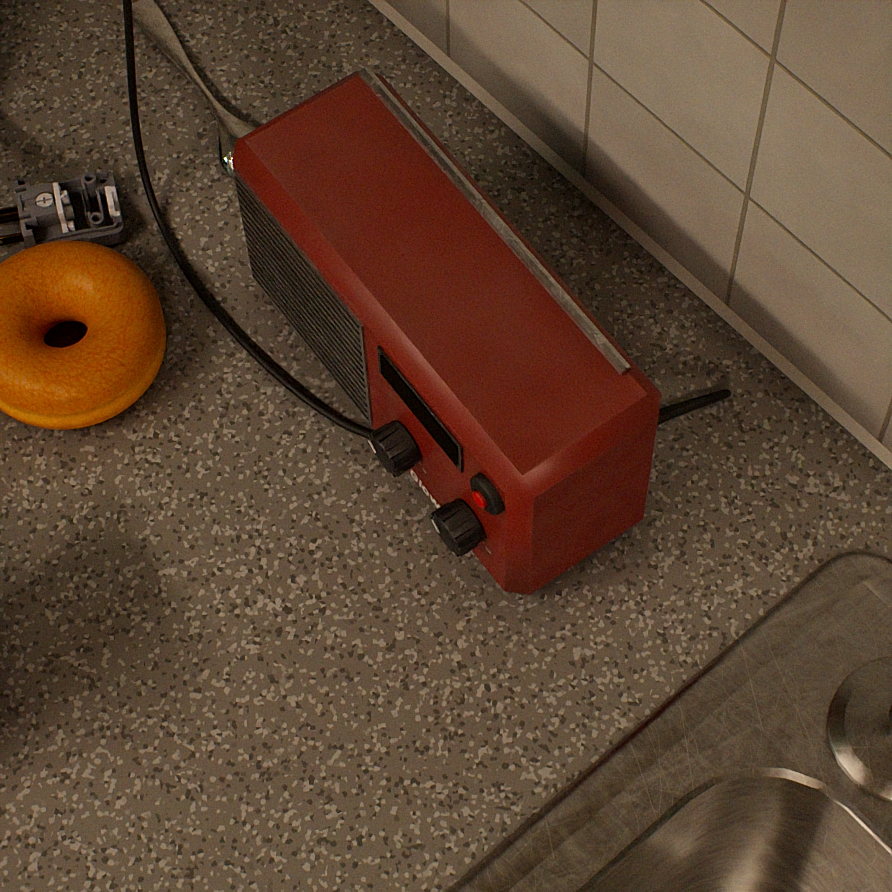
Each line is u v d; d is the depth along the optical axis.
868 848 0.954
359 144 0.967
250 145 0.968
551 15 1.012
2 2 1.158
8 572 1.006
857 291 0.951
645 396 0.907
